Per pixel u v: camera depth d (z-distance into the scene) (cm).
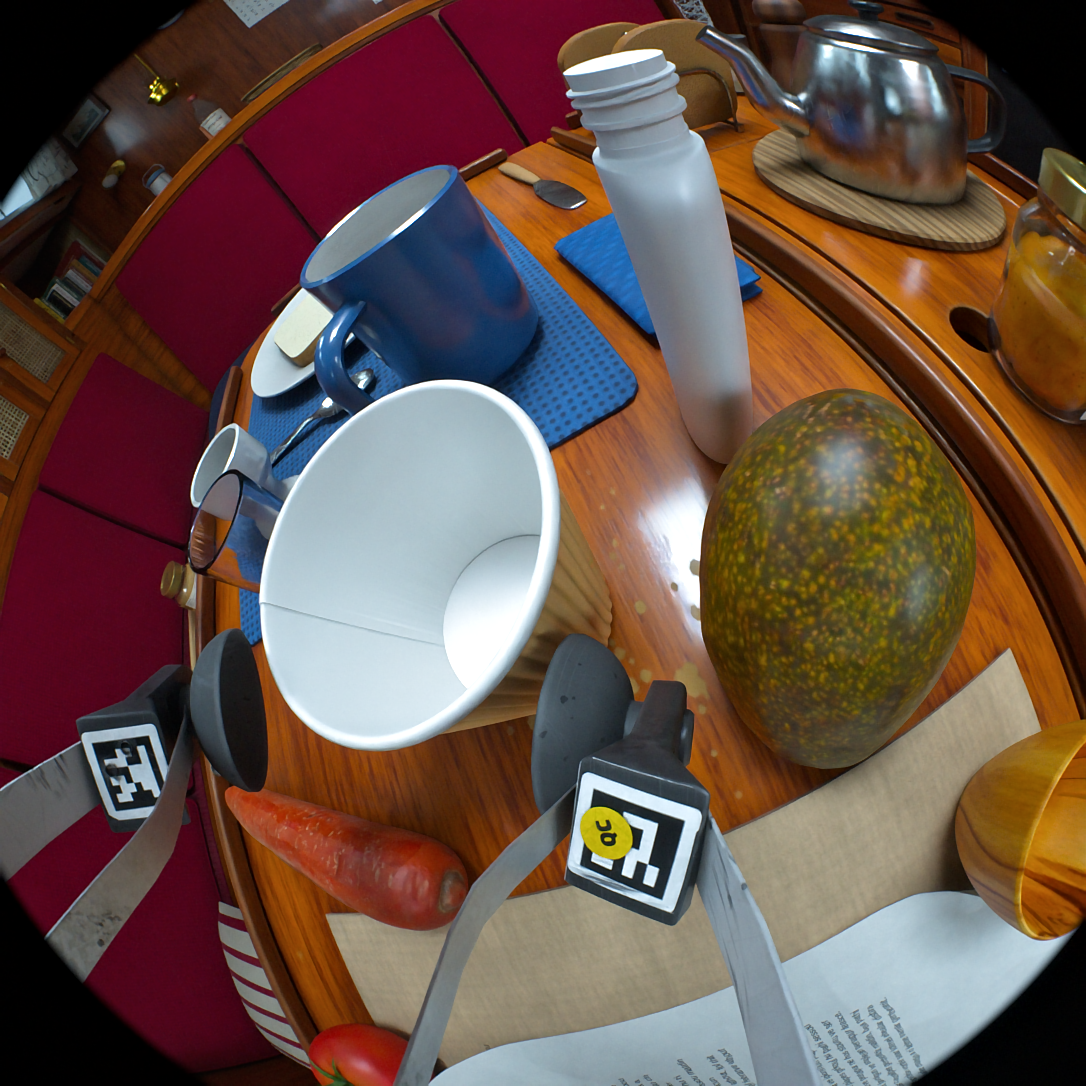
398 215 18.3
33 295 63.0
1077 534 9.3
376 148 80.4
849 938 8.2
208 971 35.3
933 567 6.4
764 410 16.4
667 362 13.6
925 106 9.6
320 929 14.9
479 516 16.5
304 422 26.7
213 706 7.1
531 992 11.0
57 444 57.7
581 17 61.3
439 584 17.4
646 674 14.7
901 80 9.1
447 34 60.9
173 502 88.5
